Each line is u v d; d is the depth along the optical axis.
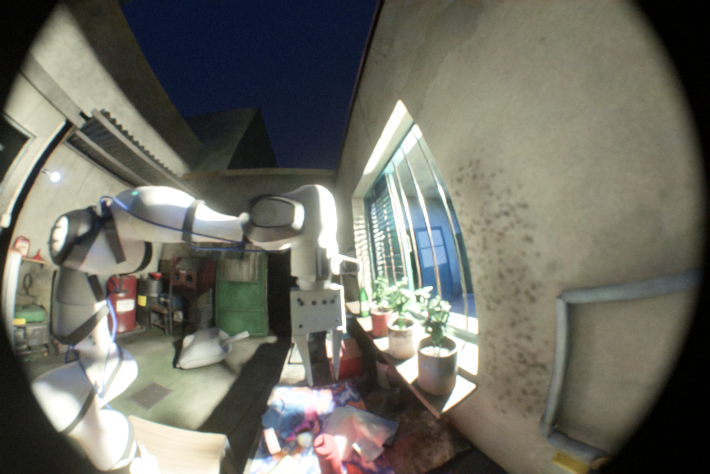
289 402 0.224
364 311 0.706
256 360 1.107
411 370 0.247
